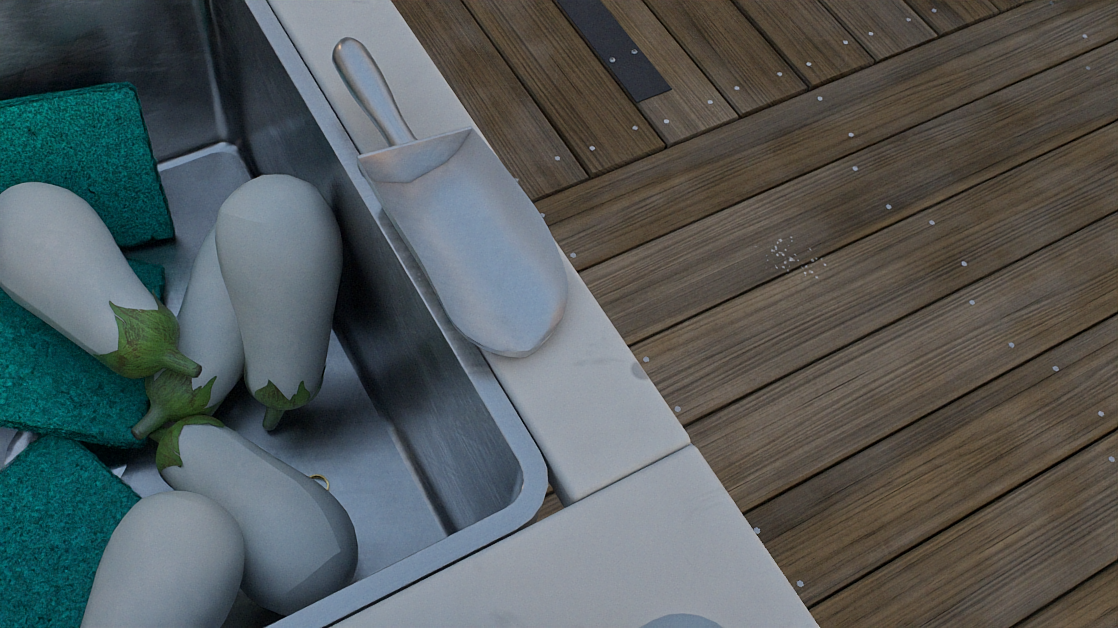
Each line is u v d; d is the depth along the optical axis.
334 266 0.709
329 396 0.801
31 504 0.721
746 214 1.820
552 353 0.606
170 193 0.887
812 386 1.658
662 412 0.591
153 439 0.761
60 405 0.740
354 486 0.766
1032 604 1.501
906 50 2.054
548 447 0.576
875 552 1.526
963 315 1.743
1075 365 1.707
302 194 0.692
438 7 2.025
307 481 0.701
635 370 0.603
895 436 1.622
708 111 1.933
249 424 0.786
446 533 0.752
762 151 1.893
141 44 0.812
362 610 0.533
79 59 0.795
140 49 0.815
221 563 0.627
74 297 0.712
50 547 0.709
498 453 0.599
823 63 2.012
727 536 0.557
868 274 1.772
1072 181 1.903
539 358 0.604
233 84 0.858
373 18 0.730
